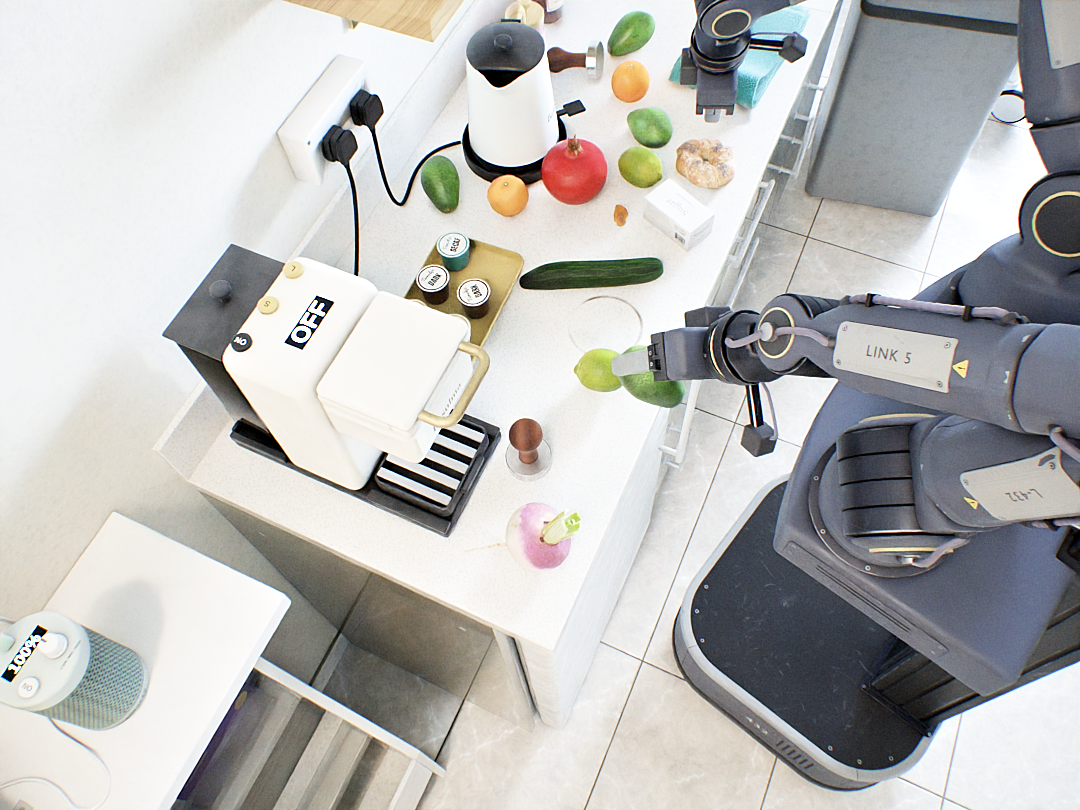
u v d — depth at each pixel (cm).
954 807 167.9
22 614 94.6
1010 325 57.5
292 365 86.4
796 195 243.6
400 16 91.3
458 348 87.5
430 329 87.4
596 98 141.6
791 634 161.4
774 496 174.7
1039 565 92.3
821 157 228.8
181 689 91.7
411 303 89.2
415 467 105.7
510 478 109.9
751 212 170.6
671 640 186.5
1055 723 174.1
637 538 179.0
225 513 120.5
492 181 133.4
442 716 181.7
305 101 108.1
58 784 87.9
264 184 107.6
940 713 143.2
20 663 79.0
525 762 176.4
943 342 59.7
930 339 60.7
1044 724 174.1
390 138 129.8
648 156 127.5
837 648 159.7
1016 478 58.7
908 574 91.6
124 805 86.6
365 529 107.7
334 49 111.3
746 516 173.1
